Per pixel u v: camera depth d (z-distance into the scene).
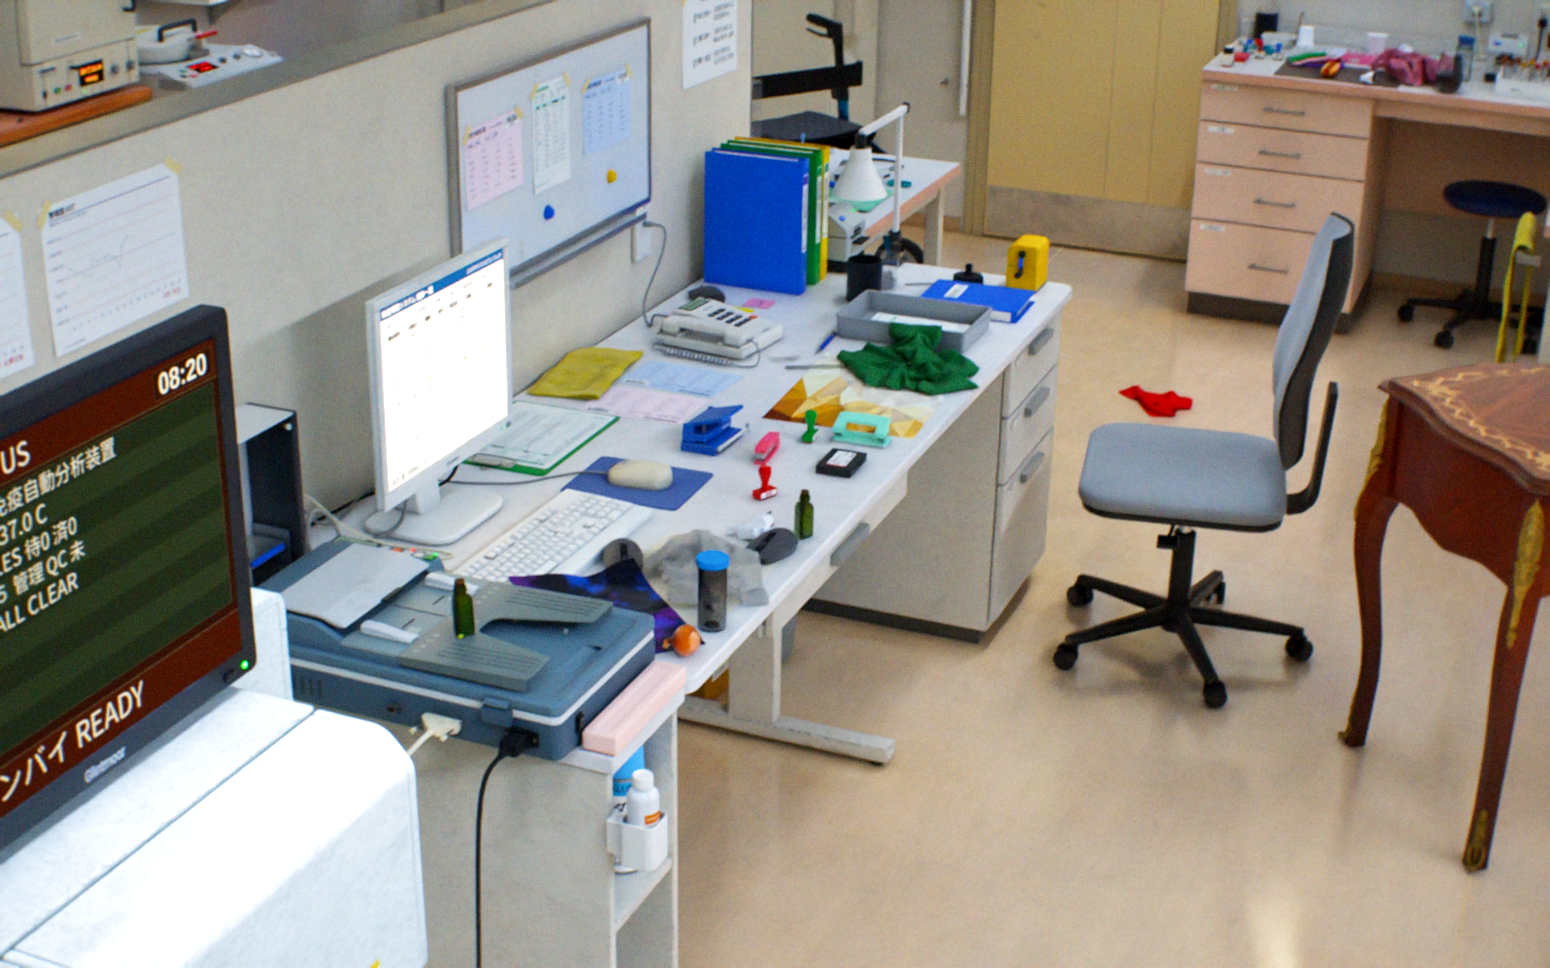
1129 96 7.367
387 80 3.425
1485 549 3.664
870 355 4.226
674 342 4.261
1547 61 6.288
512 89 3.796
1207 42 7.190
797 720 4.198
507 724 2.688
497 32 3.737
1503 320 5.115
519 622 2.894
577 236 4.132
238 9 7.254
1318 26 7.020
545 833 2.810
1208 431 4.632
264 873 1.424
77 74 5.767
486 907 2.902
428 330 3.251
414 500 3.401
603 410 3.921
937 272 4.811
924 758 4.153
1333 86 6.398
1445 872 3.778
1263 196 6.637
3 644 1.348
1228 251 6.746
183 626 1.535
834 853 3.822
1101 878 3.755
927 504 4.542
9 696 1.361
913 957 3.520
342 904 1.516
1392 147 7.043
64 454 1.377
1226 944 3.563
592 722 2.742
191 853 1.410
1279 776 4.102
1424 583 4.963
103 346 2.859
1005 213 7.703
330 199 3.328
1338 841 3.878
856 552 4.654
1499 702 3.628
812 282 4.693
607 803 2.750
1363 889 3.725
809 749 4.179
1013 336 4.382
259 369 3.221
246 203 3.118
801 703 4.359
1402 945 3.560
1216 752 4.190
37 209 2.685
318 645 2.795
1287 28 7.055
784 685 4.432
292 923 1.454
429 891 2.934
